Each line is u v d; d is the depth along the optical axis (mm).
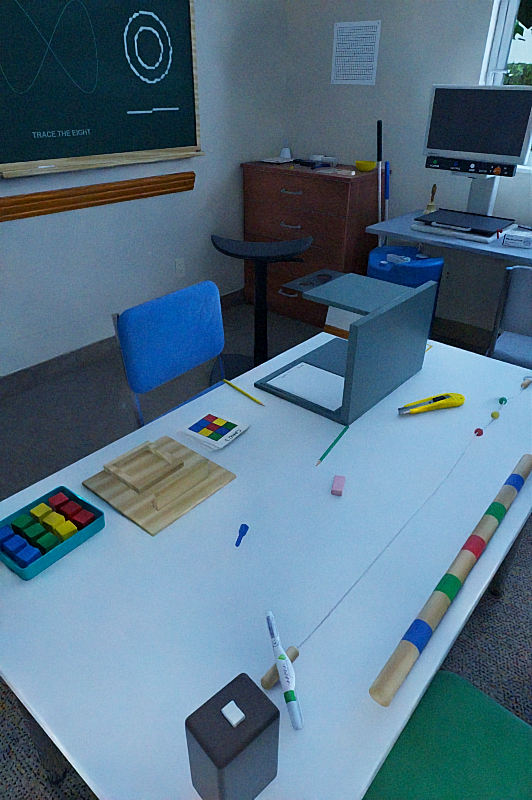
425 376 1356
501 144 2354
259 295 2098
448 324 3297
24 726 1298
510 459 1061
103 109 2510
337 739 604
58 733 604
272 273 3469
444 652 699
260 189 3269
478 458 1062
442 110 2454
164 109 2761
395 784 798
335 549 849
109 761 581
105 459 1040
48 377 2769
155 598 764
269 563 822
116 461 1003
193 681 659
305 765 580
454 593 755
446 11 2668
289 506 933
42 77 2257
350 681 663
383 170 3119
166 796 553
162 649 696
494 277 3021
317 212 3079
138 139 2704
